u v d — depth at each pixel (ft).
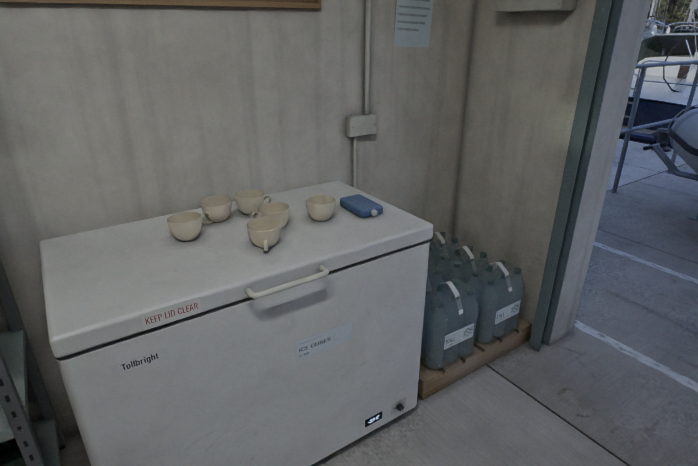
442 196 8.127
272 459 4.758
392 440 5.658
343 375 4.940
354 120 6.372
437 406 6.169
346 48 6.061
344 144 6.565
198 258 4.186
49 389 5.368
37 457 3.846
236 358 4.050
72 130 4.622
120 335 3.361
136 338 3.454
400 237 4.693
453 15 6.887
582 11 5.747
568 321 7.464
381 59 6.429
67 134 4.609
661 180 15.406
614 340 7.460
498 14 6.754
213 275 3.898
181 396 3.858
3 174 4.418
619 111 6.120
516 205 7.272
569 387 6.488
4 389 3.515
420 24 6.594
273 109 5.773
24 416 3.674
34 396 5.247
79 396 3.355
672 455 5.433
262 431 4.537
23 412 3.671
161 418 3.820
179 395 3.844
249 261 4.132
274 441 4.683
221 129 5.485
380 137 6.891
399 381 5.561
